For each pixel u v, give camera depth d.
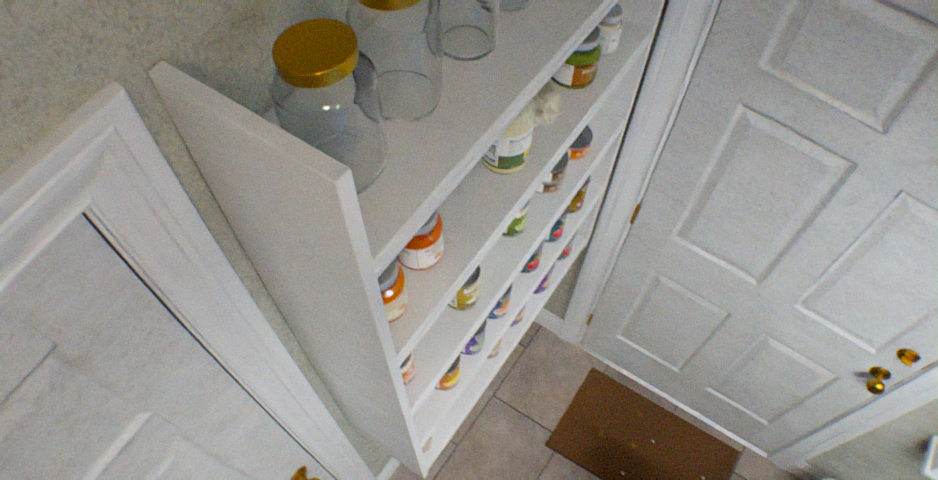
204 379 0.917
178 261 0.712
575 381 2.602
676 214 1.701
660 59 1.318
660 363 2.392
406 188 0.678
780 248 1.564
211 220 0.751
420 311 0.902
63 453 0.706
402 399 0.995
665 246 1.837
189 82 0.538
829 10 1.024
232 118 0.516
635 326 2.296
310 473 1.580
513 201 0.998
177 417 0.900
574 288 2.343
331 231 0.571
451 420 1.633
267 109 0.737
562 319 2.596
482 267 1.246
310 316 0.897
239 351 0.945
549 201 1.327
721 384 2.247
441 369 1.141
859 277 1.452
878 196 1.247
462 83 0.757
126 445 0.816
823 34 1.066
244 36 0.639
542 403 2.553
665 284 1.985
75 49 0.473
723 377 2.209
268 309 0.983
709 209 1.611
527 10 0.829
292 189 0.549
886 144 1.145
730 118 1.348
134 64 0.534
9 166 0.472
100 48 0.494
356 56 0.548
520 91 0.752
